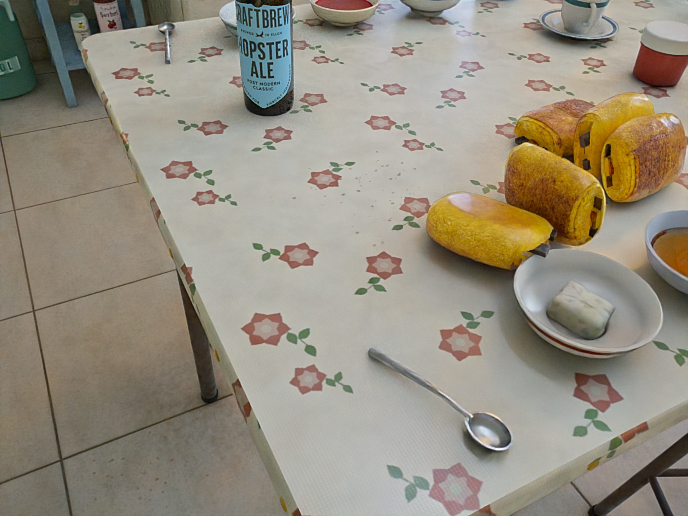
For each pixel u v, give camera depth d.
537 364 0.415
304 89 0.704
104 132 2.032
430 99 0.697
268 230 0.512
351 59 0.769
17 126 2.040
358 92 0.703
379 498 0.341
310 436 0.368
